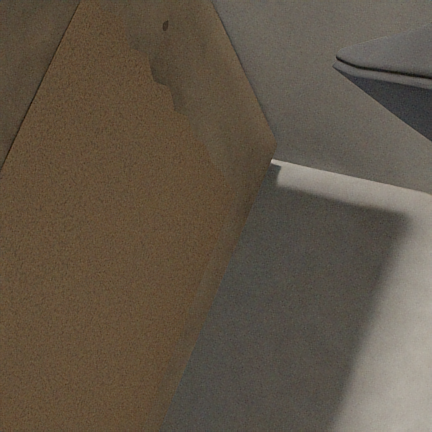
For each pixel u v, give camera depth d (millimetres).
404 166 798
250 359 803
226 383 800
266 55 721
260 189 869
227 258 793
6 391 556
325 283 815
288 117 796
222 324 823
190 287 741
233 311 825
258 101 790
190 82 671
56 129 543
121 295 648
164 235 685
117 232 624
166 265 698
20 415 575
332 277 816
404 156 782
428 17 609
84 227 588
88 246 597
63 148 552
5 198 515
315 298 812
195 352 818
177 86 656
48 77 526
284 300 818
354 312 798
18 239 533
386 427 751
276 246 841
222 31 696
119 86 589
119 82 588
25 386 573
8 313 540
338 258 822
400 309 789
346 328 793
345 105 744
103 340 640
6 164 510
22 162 522
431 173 791
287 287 822
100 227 604
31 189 534
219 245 774
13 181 518
